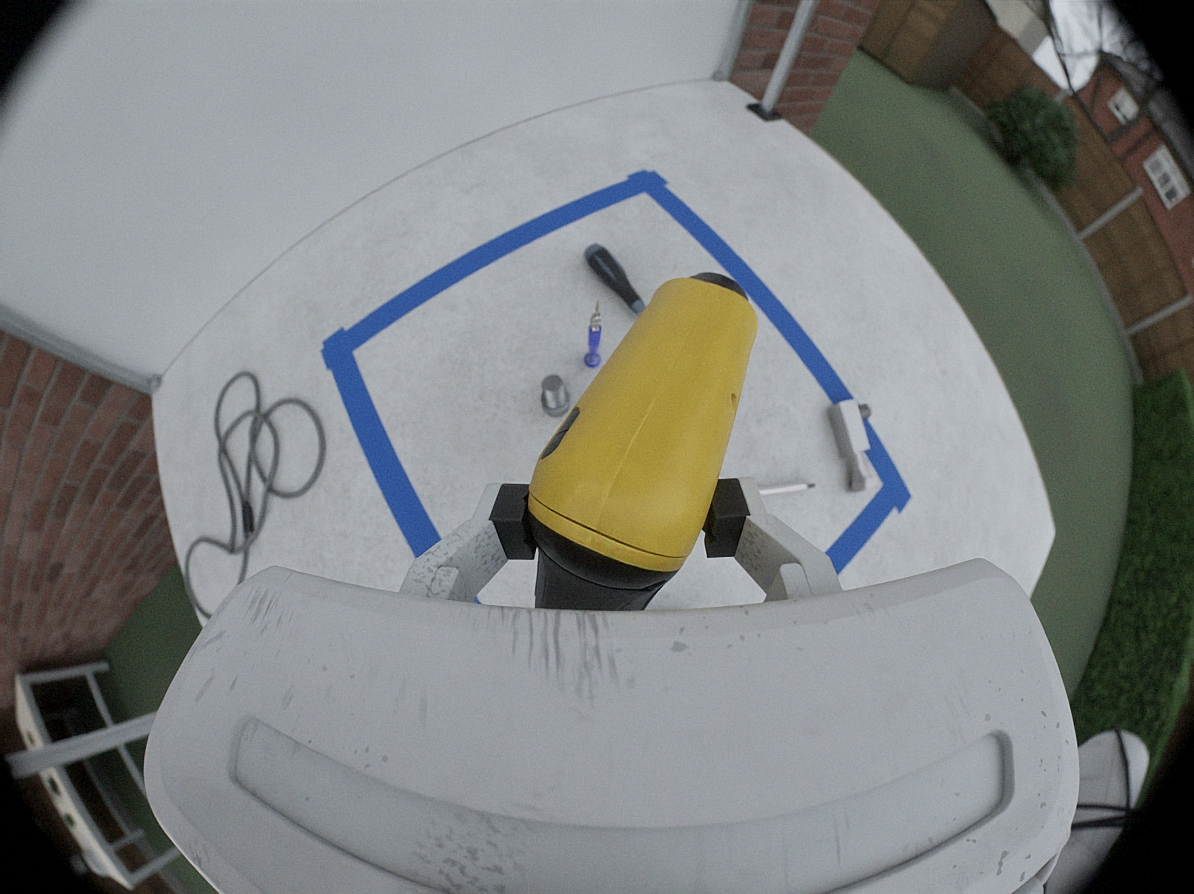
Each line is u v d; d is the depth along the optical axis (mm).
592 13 351
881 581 357
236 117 217
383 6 213
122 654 767
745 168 498
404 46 283
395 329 415
